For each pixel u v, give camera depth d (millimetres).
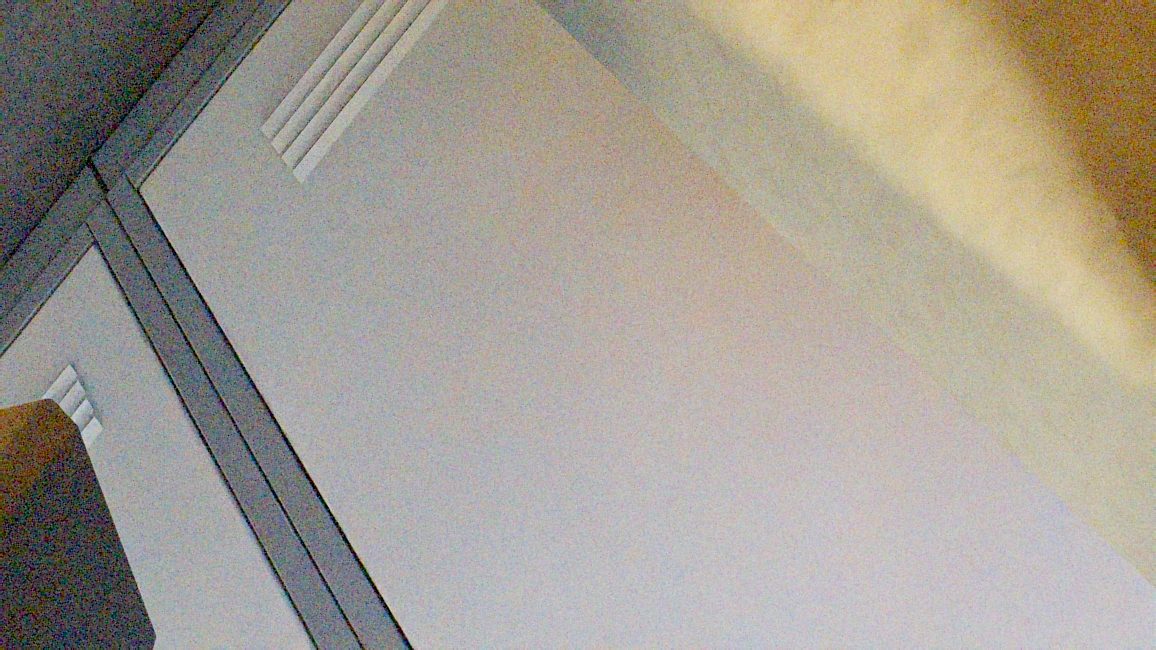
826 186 99
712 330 599
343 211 730
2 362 806
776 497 554
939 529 519
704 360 594
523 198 677
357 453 659
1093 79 80
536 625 579
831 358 568
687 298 611
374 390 670
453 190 700
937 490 525
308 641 629
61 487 78
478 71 727
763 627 534
